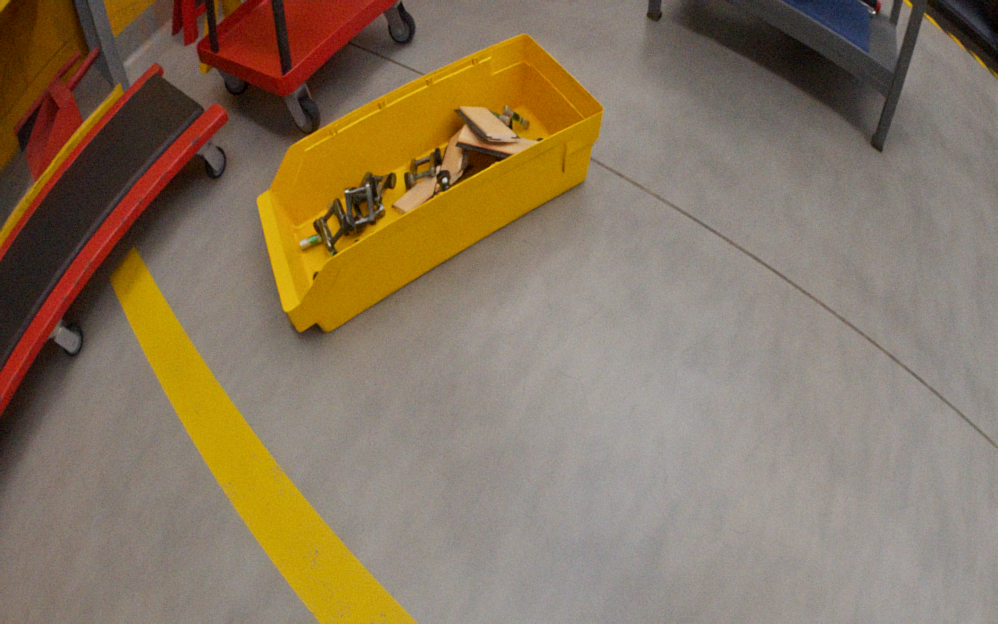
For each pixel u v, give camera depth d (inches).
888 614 18.32
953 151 36.60
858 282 28.50
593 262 29.57
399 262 27.46
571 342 26.96
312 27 37.41
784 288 28.38
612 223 31.05
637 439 24.15
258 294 29.07
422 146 34.02
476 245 30.39
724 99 37.78
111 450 23.52
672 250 29.92
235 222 32.32
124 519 21.49
